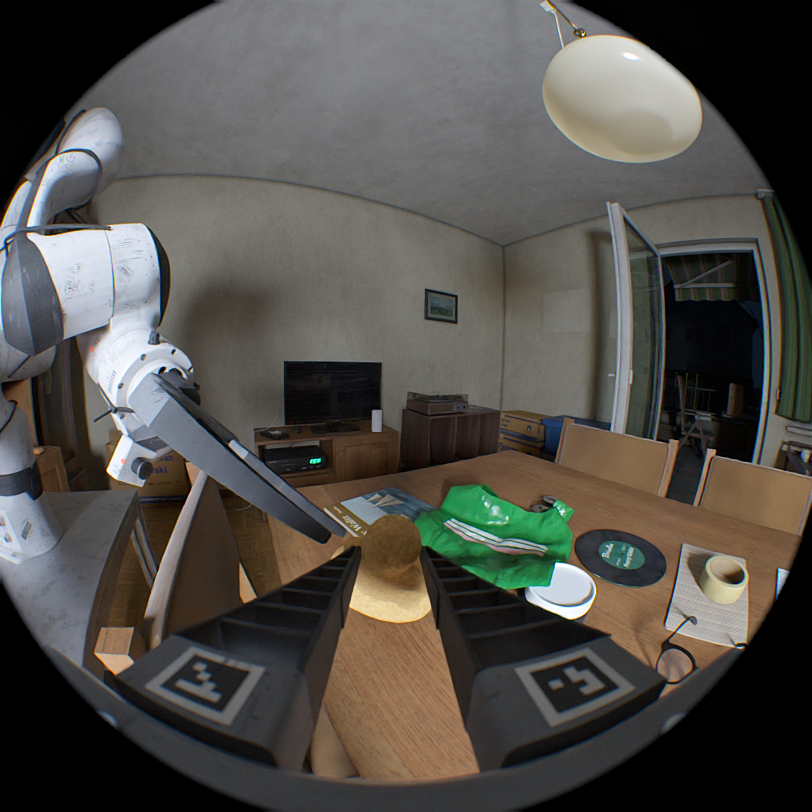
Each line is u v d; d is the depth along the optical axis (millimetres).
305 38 584
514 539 428
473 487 539
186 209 1547
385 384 2525
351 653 231
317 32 557
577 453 847
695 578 233
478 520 513
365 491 654
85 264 129
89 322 157
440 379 2807
